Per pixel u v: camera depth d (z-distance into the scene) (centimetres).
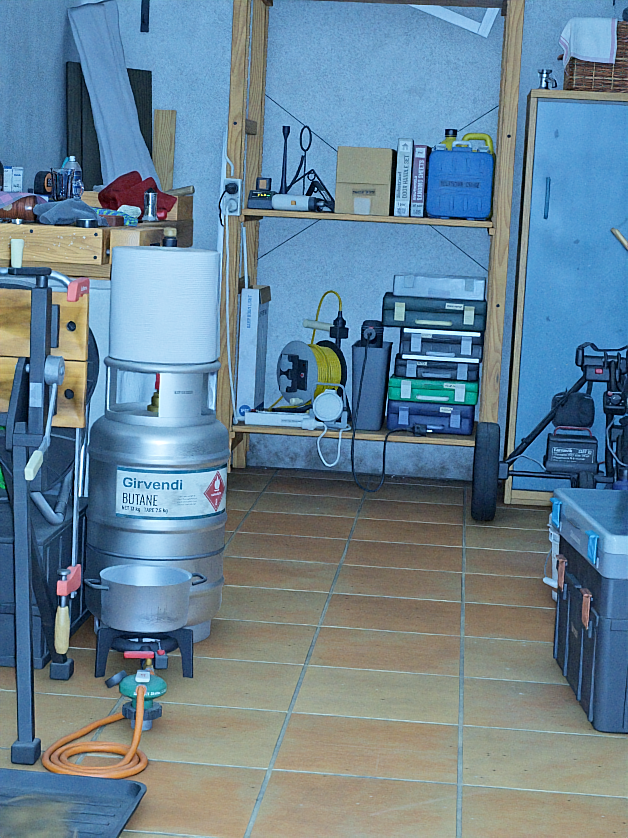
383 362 542.9
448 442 538.1
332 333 559.6
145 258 354.2
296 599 411.1
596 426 545.7
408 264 583.7
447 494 562.0
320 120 580.1
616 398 506.2
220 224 582.7
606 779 295.3
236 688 337.0
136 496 357.1
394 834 265.4
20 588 298.0
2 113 493.7
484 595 424.6
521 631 391.8
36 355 311.5
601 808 281.1
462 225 528.9
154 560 358.5
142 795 268.2
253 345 550.8
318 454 595.1
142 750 298.1
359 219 531.6
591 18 529.2
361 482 576.6
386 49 575.0
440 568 452.3
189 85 582.6
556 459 510.5
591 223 537.5
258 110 576.1
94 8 566.9
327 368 559.9
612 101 531.8
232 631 379.2
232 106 530.4
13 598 342.4
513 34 519.9
